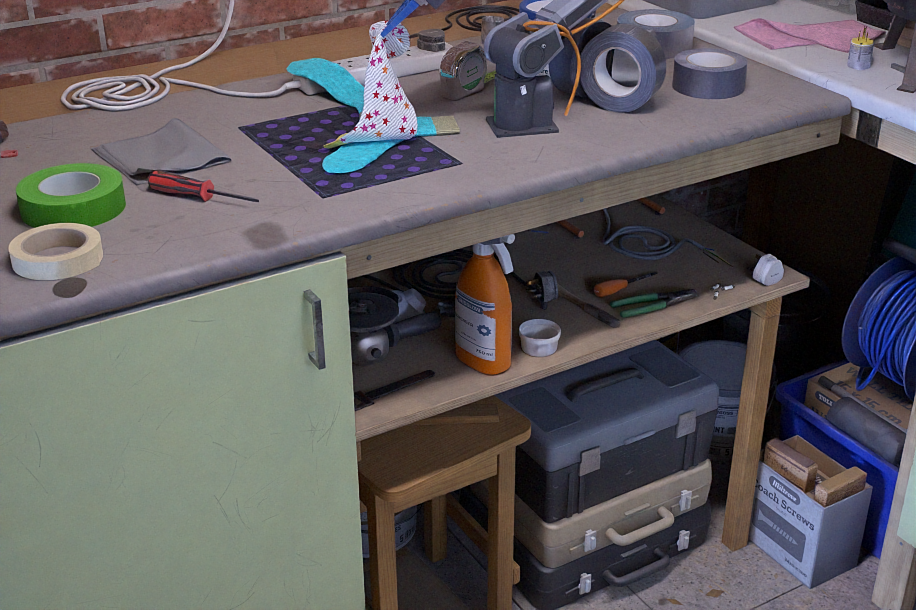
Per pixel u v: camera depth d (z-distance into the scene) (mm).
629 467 2303
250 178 1781
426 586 2362
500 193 1750
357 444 1847
